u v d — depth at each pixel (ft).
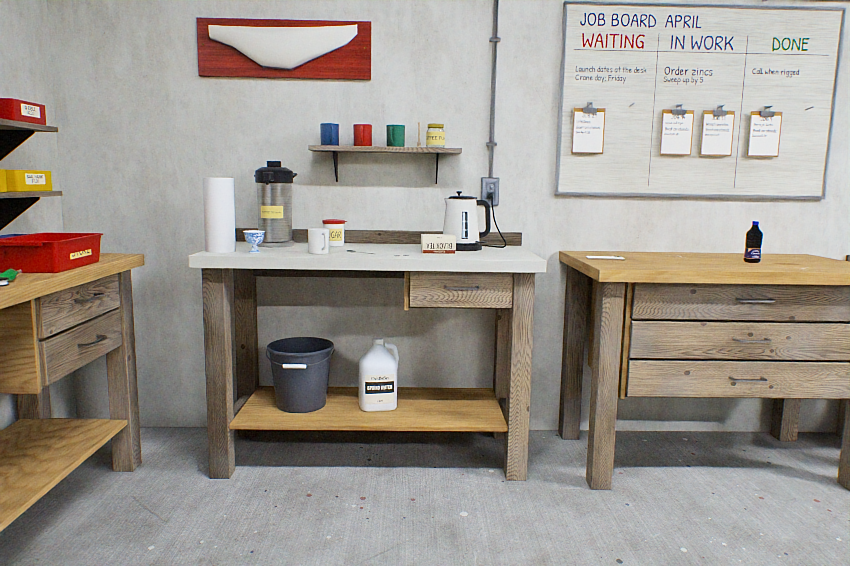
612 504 7.455
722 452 8.968
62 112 8.813
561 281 9.328
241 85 8.806
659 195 9.094
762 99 8.924
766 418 9.726
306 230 9.057
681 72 8.844
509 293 7.662
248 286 8.867
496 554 6.412
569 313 9.022
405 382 9.518
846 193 9.214
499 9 8.721
